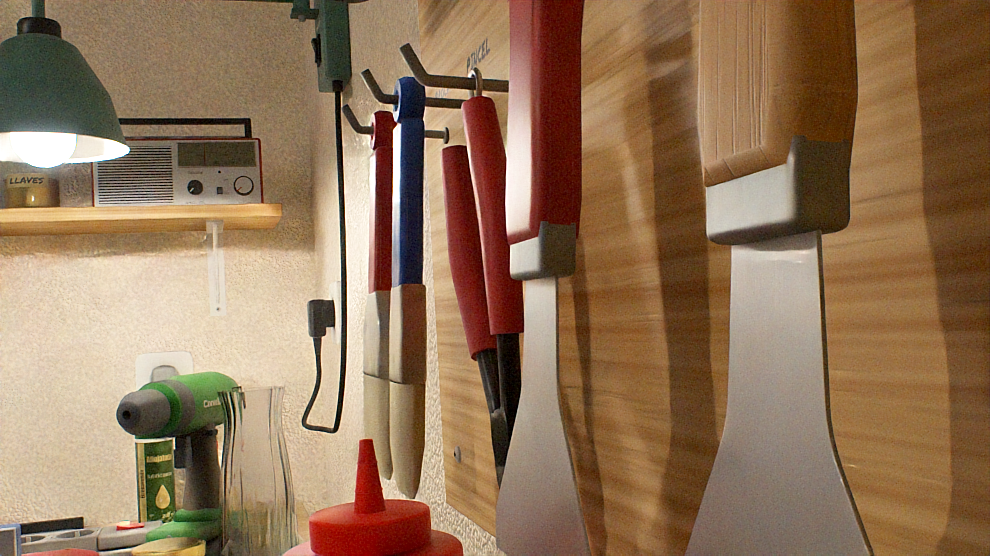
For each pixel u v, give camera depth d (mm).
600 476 335
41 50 924
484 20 445
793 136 140
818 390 139
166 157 1303
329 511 285
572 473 229
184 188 1307
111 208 1219
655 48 280
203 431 985
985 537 167
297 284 1451
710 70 159
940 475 177
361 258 1023
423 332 426
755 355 156
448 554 270
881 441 193
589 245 335
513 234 260
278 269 1444
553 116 246
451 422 543
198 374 999
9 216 1183
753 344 156
